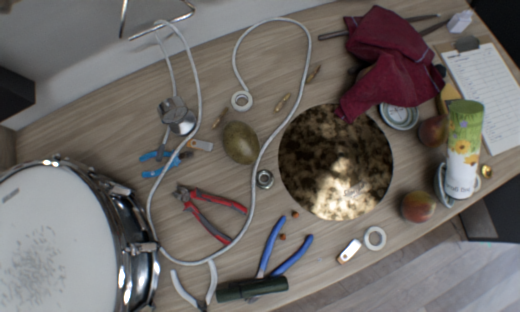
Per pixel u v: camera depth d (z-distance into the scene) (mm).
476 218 1212
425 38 649
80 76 571
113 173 568
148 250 442
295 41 649
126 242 392
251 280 473
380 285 1284
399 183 544
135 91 624
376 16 640
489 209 1111
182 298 492
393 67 502
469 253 1300
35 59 463
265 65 631
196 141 572
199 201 547
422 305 1239
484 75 611
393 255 1325
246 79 622
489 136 563
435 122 498
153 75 635
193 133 577
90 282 362
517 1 728
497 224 1078
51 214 393
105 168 572
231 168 564
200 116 593
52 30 429
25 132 607
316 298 1281
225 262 512
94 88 631
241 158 515
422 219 463
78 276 365
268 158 568
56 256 373
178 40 618
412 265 1303
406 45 597
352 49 593
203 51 649
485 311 1205
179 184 558
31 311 348
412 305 1243
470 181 457
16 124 594
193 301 481
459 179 465
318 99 603
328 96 604
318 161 548
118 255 366
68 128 604
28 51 439
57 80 544
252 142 514
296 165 554
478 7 868
